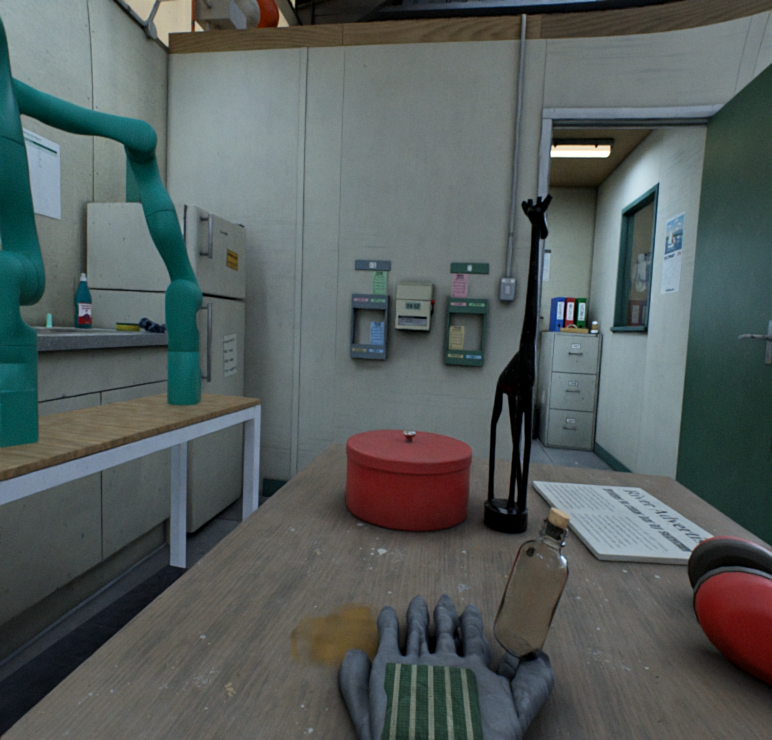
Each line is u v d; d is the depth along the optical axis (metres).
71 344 1.616
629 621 0.490
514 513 0.688
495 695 0.336
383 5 5.558
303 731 0.337
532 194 2.731
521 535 0.684
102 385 1.826
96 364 1.789
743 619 0.409
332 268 2.949
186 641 0.423
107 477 1.878
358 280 2.928
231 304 2.707
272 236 2.996
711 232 2.433
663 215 3.456
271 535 0.639
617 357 4.309
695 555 0.508
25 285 0.949
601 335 4.772
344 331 2.965
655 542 0.664
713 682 0.412
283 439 3.080
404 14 5.595
